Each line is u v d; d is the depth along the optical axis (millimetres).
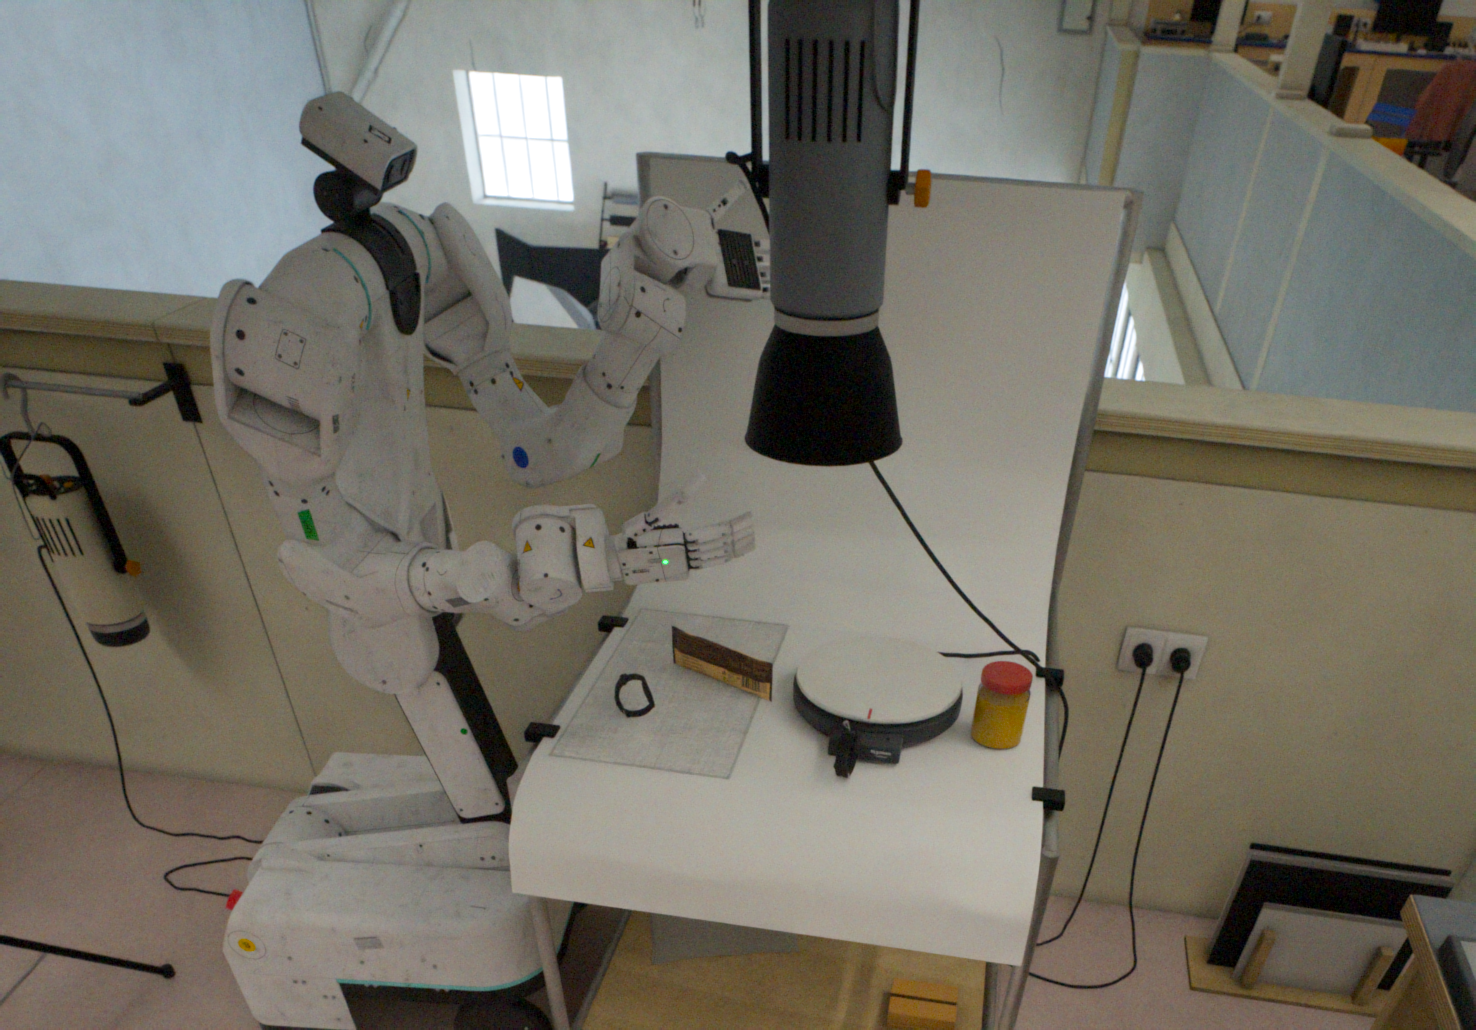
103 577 2086
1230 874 2329
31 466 2124
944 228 1518
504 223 12097
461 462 1970
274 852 1833
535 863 1400
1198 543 1847
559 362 1799
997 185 1472
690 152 11326
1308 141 4855
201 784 2646
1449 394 2971
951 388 1665
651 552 1255
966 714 1541
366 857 1855
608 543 1265
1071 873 2403
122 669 2452
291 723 2481
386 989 1869
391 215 1325
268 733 2514
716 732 1480
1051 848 1354
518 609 1323
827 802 1380
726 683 1575
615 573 1280
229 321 1114
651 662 1611
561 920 1938
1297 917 2129
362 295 1202
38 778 2641
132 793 2611
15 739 2668
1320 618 1902
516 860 1402
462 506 2032
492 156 11955
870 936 1379
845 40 922
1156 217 8690
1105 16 10015
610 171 11570
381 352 1288
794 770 1423
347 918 1761
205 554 2200
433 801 1949
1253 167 5943
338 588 1368
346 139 1156
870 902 1352
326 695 2406
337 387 1153
